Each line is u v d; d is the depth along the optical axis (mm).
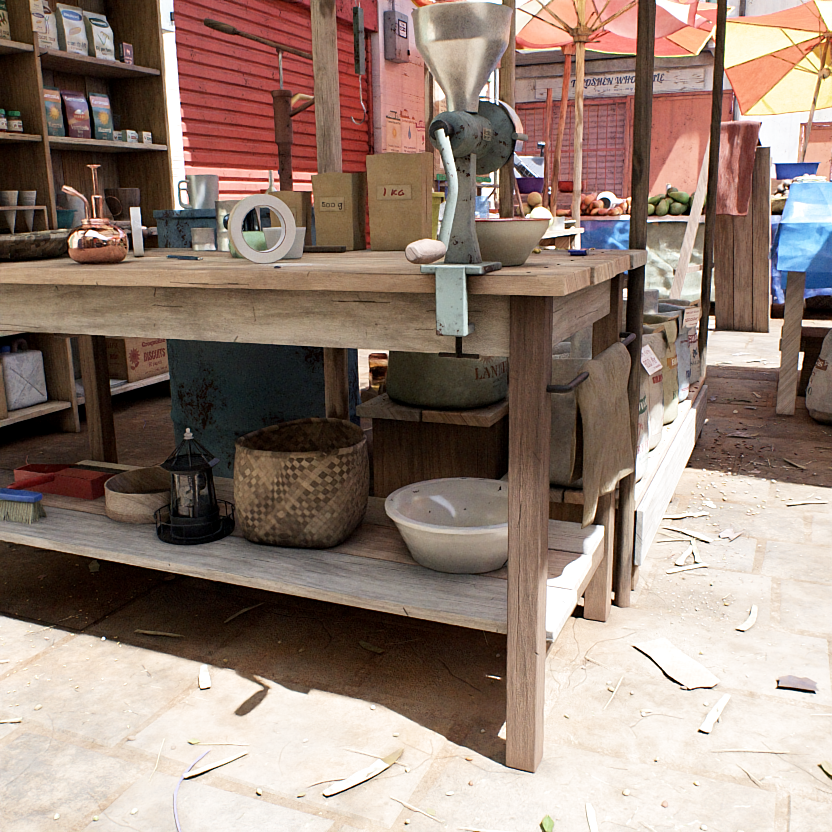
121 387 3758
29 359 3379
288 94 2534
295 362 2336
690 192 11315
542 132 11997
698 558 2167
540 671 1337
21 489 1958
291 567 1614
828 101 9318
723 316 6010
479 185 5529
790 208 3265
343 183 1835
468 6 1084
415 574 1574
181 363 2389
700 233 6664
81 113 3446
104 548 1719
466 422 2012
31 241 1695
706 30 6367
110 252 1545
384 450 2180
